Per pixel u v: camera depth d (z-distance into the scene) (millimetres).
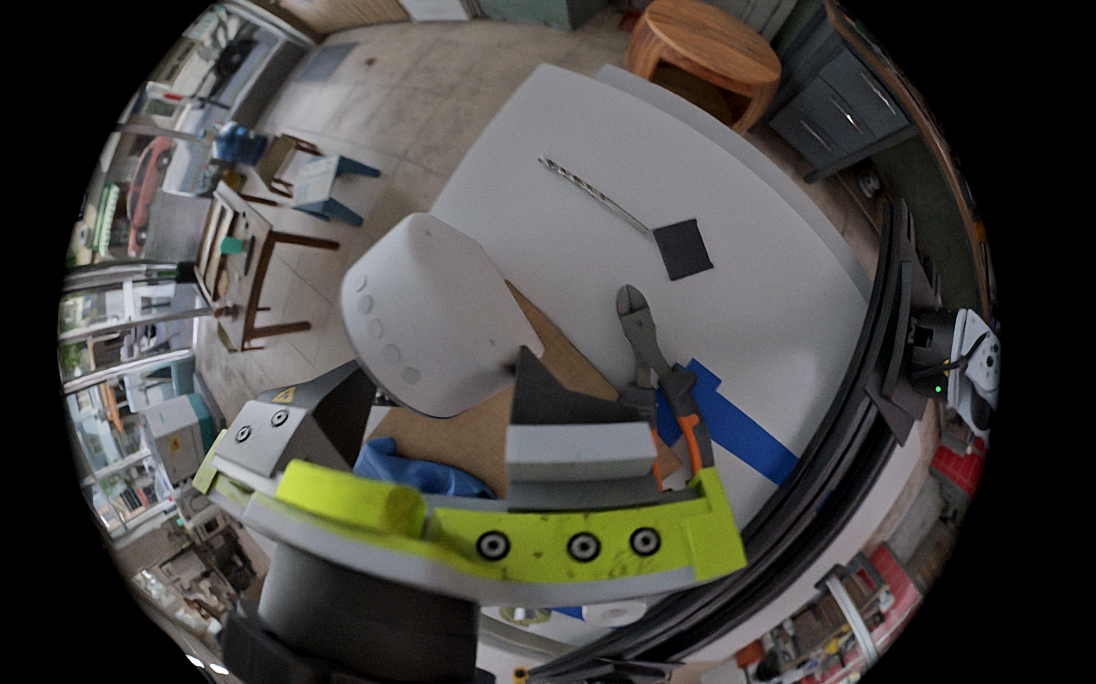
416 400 116
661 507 63
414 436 249
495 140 201
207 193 1195
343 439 96
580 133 190
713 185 179
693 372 191
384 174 1128
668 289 199
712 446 210
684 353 204
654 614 232
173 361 1456
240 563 2480
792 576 171
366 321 102
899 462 154
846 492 168
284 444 65
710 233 186
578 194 199
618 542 57
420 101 1040
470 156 207
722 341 197
